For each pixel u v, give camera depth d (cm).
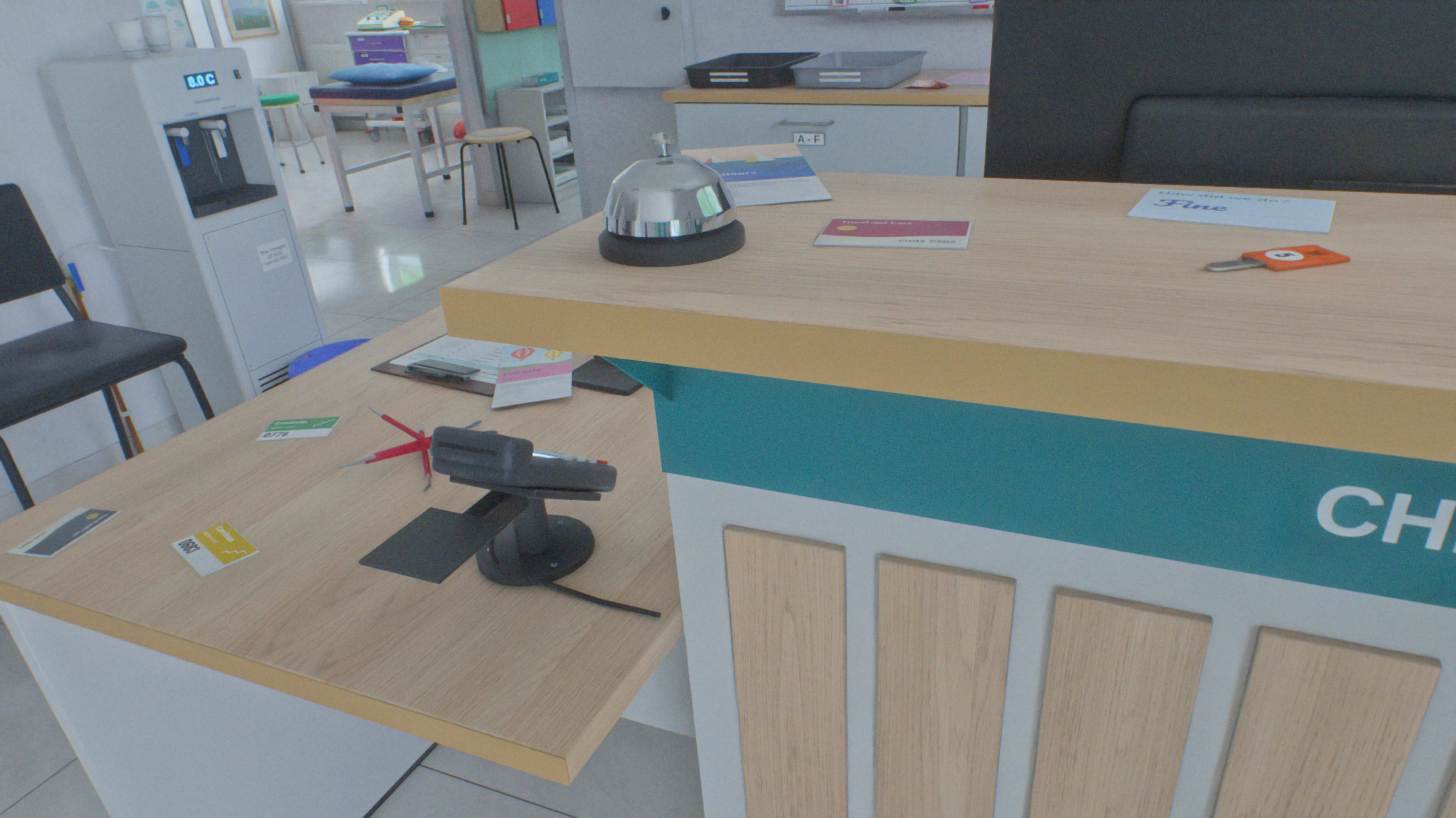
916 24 269.4
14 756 169.2
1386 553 54.5
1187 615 61.2
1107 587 63.3
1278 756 62.9
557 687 72.4
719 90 252.7
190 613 83.1
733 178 70.3
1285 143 61.5
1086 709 67.3
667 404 70.2
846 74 240.8
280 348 265.1
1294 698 60.5
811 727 79.2
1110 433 57.7
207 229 239.7
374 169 649.5
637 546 89.1
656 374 67.0
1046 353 39.0
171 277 246.6
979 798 75.4
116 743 111.5
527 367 127.8
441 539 75.6
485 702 71.3
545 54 549.7
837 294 46.1
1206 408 37.4
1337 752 61.1
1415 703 57.5
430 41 692.6
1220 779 66.5
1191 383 37.2
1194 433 55.7
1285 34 60.9
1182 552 59.5
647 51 295.2
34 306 240.7
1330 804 63.0
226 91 239.2
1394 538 53.9
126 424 267.0
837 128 242.0
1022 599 66.3
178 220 235.4
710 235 52.1
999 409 59.9
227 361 253.4
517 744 67.4
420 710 70.9
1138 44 64.3
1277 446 54.2
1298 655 59.0
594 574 85.4
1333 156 60.8
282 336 265.1
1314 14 59.8
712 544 75.5
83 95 228.3
